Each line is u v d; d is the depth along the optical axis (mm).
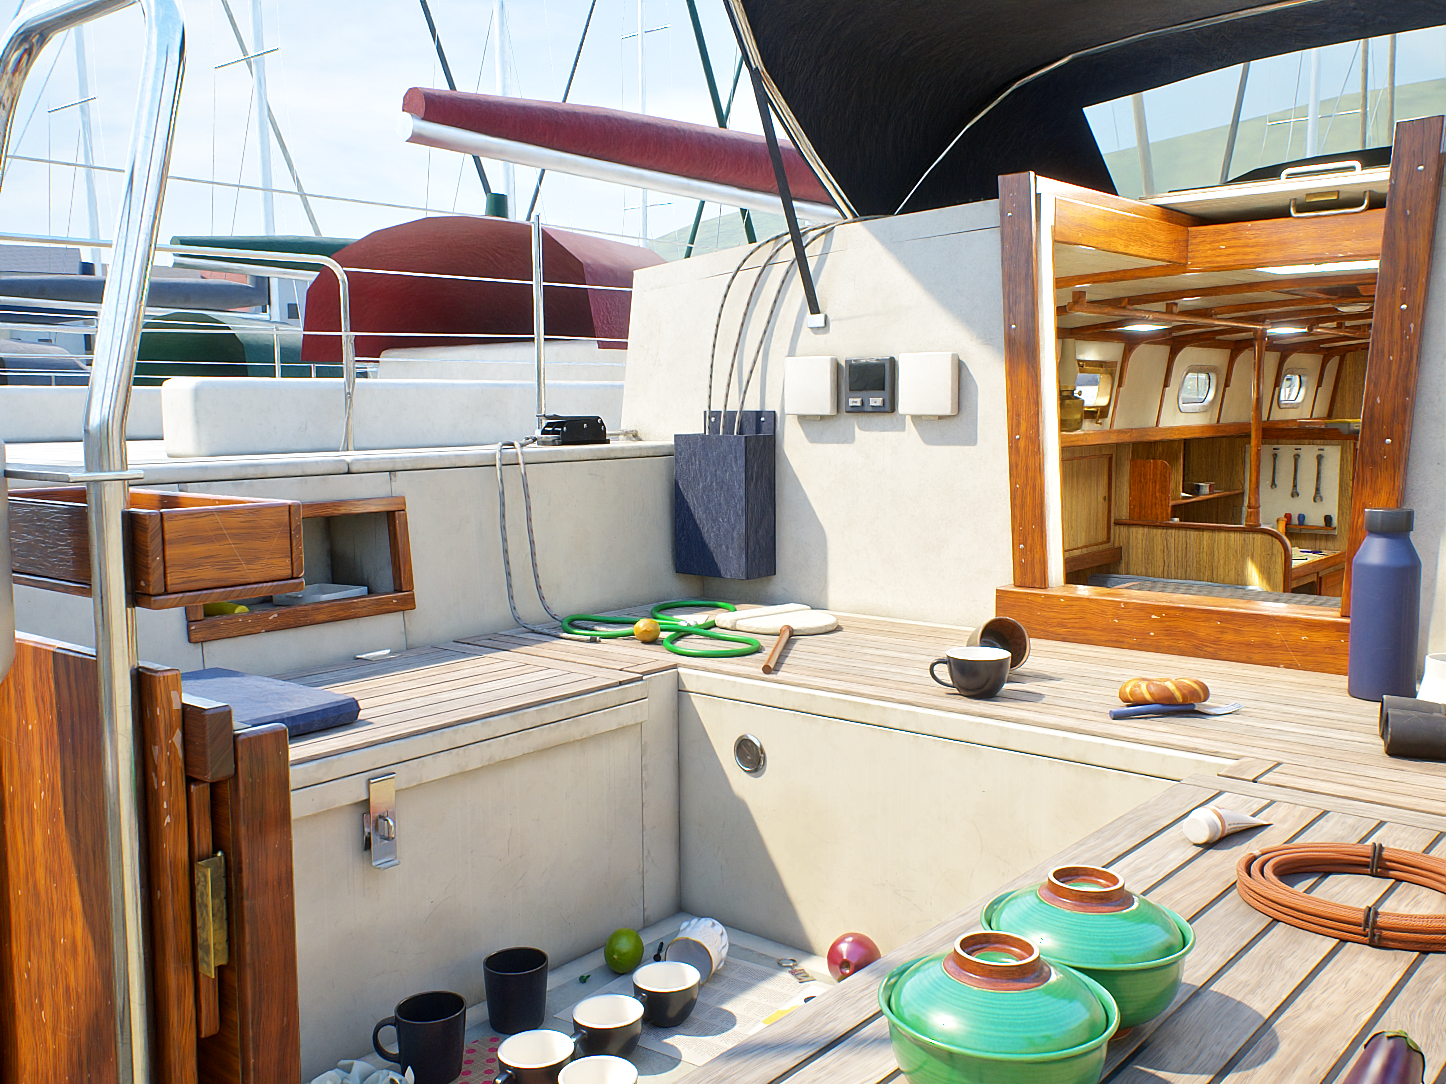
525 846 1943
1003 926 912
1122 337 5147
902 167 2975
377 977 1756
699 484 2838
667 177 7526
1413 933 1043
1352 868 1211
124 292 849
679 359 2983
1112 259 3018
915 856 1911
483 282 7402
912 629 2490
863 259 2646
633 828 2120
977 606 2547
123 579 858
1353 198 2784
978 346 2498
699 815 2178
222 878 902
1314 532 6442
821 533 2770
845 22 2595
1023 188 2370
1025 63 3064
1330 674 2068
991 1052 742
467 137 6430
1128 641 2287
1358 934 1059
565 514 2677
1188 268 2931
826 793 2005
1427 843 1293
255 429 4291
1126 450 5505
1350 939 1061
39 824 1000
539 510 2624
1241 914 1118
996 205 2450
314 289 7084
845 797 1983
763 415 2835
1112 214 2621
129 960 880
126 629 862
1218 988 980
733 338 2878
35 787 999
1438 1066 869
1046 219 2413
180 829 885
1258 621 2144
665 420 3027
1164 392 5611
